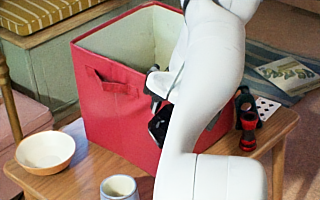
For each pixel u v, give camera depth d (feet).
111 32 4.600
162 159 1.884
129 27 4.733
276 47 9.372
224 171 1.803
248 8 2.434
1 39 7.329
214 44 2.168
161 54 5.035
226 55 2.150
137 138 4.336
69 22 7.397
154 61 5.141
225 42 2.180
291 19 10.112
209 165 1.824
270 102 5.174
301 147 7.353
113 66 4.067
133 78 3.980
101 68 4.177
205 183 1.782
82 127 5.029
